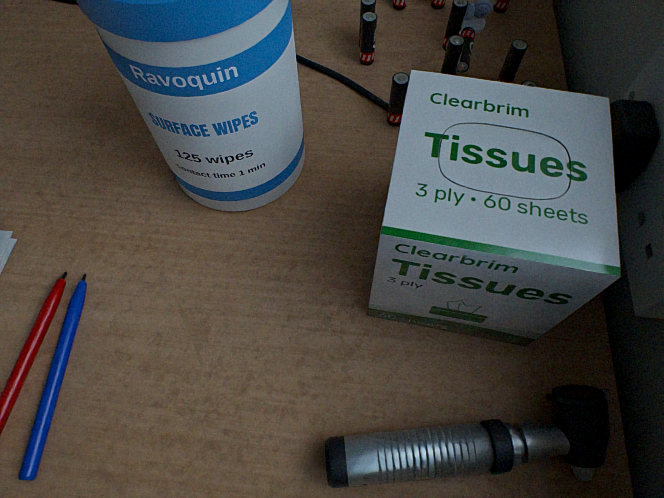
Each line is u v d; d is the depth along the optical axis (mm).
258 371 320
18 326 337
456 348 325
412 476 269
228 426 304
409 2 490
